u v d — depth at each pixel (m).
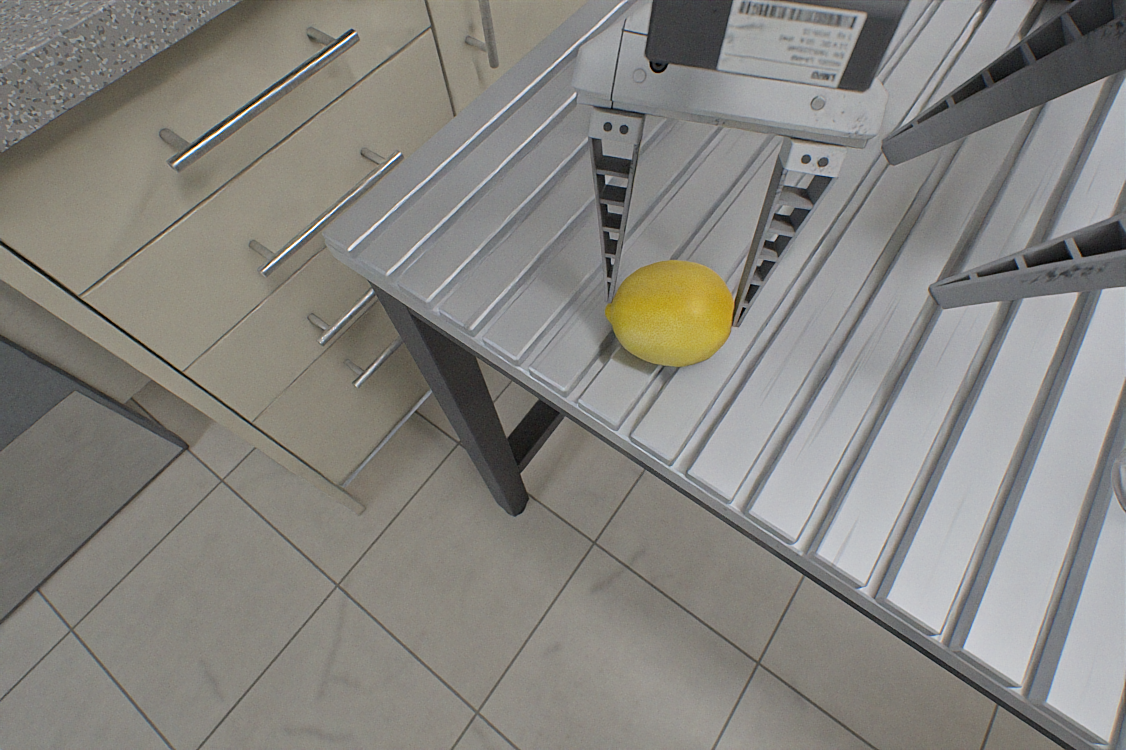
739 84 0.259
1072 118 0.442
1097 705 0.267
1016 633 0.282
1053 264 0.212
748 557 1.068
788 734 0.939
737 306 0.328
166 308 0.574
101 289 0.514
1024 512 0.309
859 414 0.338
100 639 1.044
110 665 1.023
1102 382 0.341
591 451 1.174
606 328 0.371
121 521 1.143
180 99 0.487
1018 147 0.447
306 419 0.843
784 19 0.162
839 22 0.160
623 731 0.949
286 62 0.545
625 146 0.446
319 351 0.791
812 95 0.256
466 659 1.007
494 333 0.373
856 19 0.158
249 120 0.498
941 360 0.352
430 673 0.999
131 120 0.466
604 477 1.148
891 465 0.323
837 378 0.349
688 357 0.321
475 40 0.710
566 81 0.484
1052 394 0.346
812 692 0.965
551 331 0.386
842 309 0.371
